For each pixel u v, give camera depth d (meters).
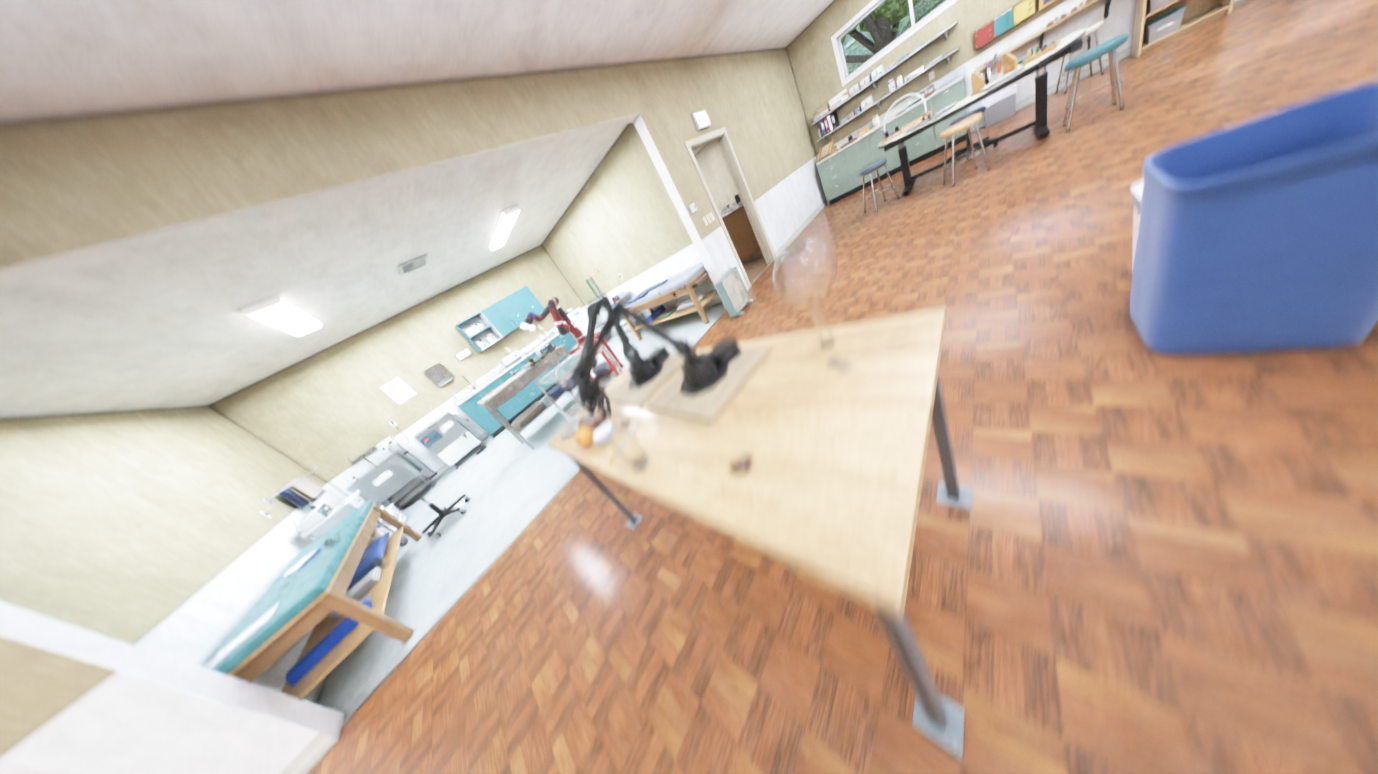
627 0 2.415
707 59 4.059
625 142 3.883
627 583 1.467
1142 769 0.553
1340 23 2.055
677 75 3.658
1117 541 0.780
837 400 0.688
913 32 4.691
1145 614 0.676
